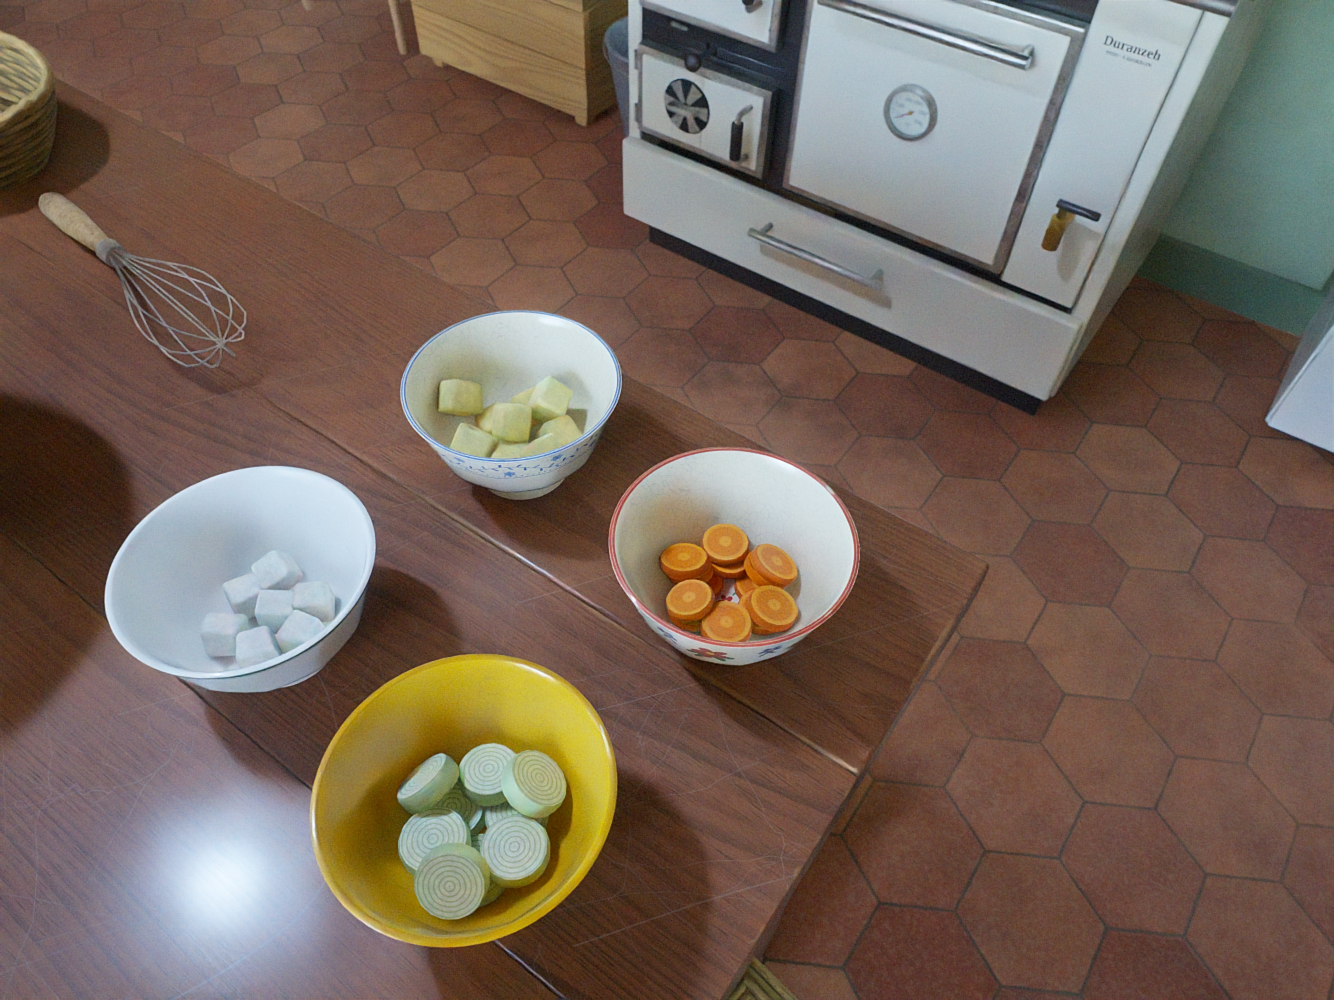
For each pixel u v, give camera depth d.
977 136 1.395
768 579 0.529
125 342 0.696
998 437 1.702
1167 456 1.681
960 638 1.439
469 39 2.347
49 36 2.564
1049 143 1.357
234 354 0.671
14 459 0.624
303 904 0.453
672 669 0.536
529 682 0.454
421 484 0.617
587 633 0.550
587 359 0.608
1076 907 1.196
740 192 1.720
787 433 1.698
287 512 0.538
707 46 1.606
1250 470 1.664
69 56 2.498
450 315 0.722
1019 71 1.302
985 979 1.142
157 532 0.505
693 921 0.452
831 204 1.625
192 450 0.632
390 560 0.579
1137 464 1.668
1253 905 1.202
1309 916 1.195
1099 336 1.879
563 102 2.294
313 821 0.402
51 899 0.452
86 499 0.604
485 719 0.473
